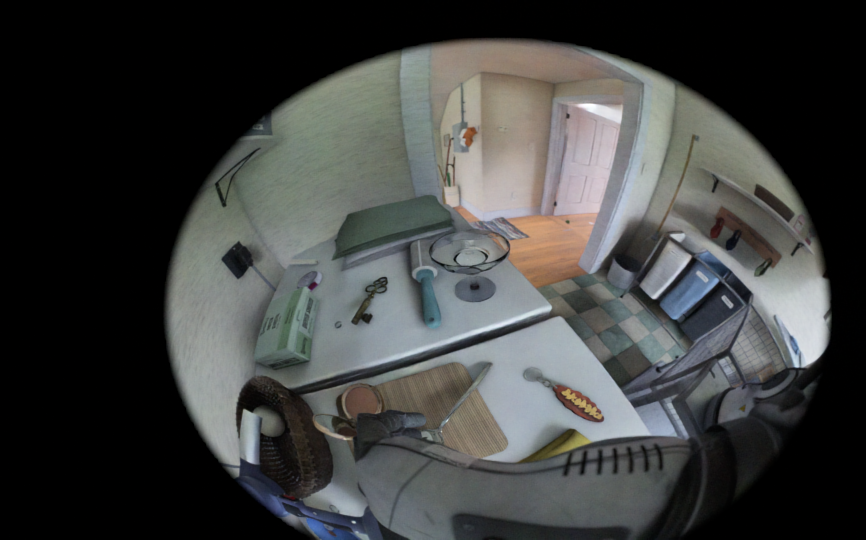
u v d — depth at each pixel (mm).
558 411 237
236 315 260
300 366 258
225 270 210
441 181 3140
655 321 1399
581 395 245
